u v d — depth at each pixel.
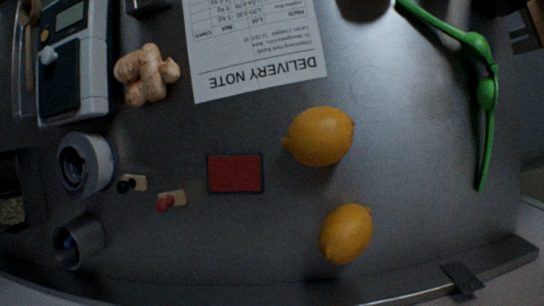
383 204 0.456
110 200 0.500
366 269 0.468
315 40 0.441
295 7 0.439
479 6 0.383
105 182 0.470
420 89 0.433
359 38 0.436
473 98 0.424
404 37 0.428
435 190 0.445
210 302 0.437
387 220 0.457
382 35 0.431
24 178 0.461
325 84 0.448
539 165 1.192
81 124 0.493
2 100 0.517
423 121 0.438
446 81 0.427
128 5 0.434
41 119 0.414
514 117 0.416
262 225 0.476
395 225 0.457
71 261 0.452
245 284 0.489
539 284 0.282
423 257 0.457
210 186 0.464
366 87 0.442
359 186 0.457
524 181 1.214
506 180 0.428
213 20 0.452
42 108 0.398
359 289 0.423
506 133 0.421
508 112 0.417
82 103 0.402
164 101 0.473
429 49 0.425
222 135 0.469
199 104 0.468
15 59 0.484
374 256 0.465
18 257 0.556
